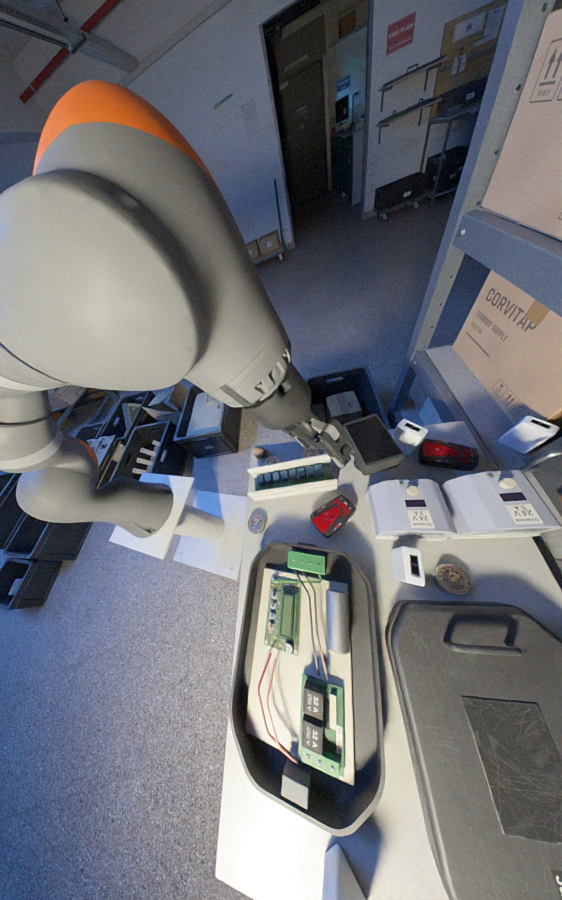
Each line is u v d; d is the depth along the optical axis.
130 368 0.116
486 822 0.214
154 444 1.717
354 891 0.226
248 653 0.402
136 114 0.086
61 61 2.114
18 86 2.301
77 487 0.545
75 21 2.022
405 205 2.852
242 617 0.403
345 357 1.762
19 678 1.229
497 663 0.274
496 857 0.200
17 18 1.147
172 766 0.820
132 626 1.178
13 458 0.372
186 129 2.695
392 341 1.679
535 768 0.221
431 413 0.870
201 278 0.105
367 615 0.374
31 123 2.430
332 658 0.353
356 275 2.449
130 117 0.084
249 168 2.983
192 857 0.675
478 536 0.361
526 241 0.321
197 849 0.682
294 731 0.322
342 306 2.191
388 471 0.500
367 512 0.469
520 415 0.488
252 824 0.292
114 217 0.073
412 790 0.265
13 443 0.360
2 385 0.201
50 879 0.736
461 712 0.262
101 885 0.694
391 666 0.329
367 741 0.298
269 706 0.346
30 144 2.810
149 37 2.120
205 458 1.685
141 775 0.833
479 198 0.417
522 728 0.239
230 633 1.008
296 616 0.392
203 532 1.109
